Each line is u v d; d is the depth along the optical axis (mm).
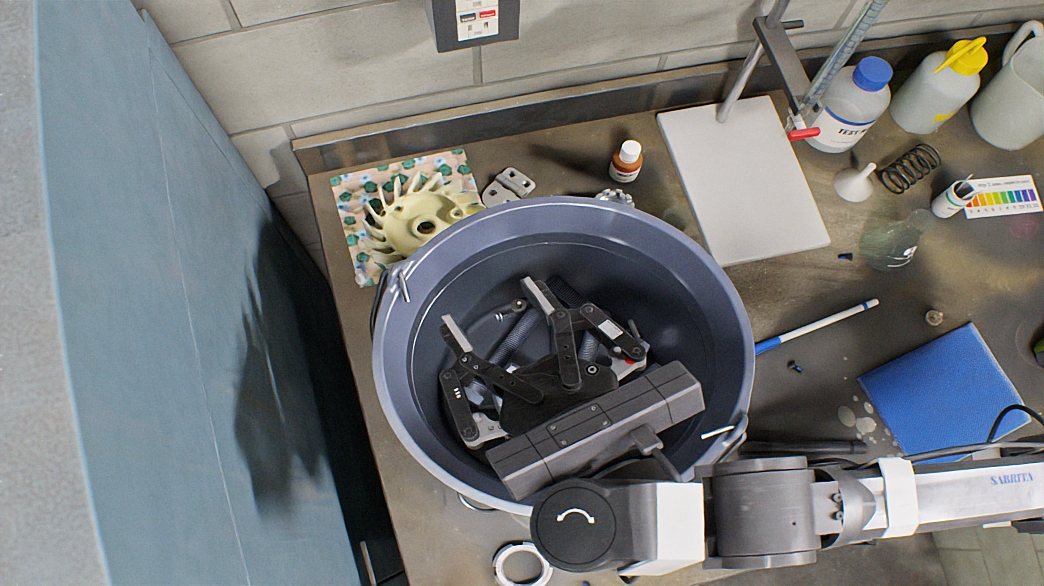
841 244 1062
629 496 494
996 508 555
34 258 398
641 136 1097
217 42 784
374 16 805
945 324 1035
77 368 395
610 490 501
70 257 421
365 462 1368
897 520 534
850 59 1065
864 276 1051
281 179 1110
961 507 548
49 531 363
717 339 826
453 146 1088
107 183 505
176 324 577
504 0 733
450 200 1027
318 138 1004
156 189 610
